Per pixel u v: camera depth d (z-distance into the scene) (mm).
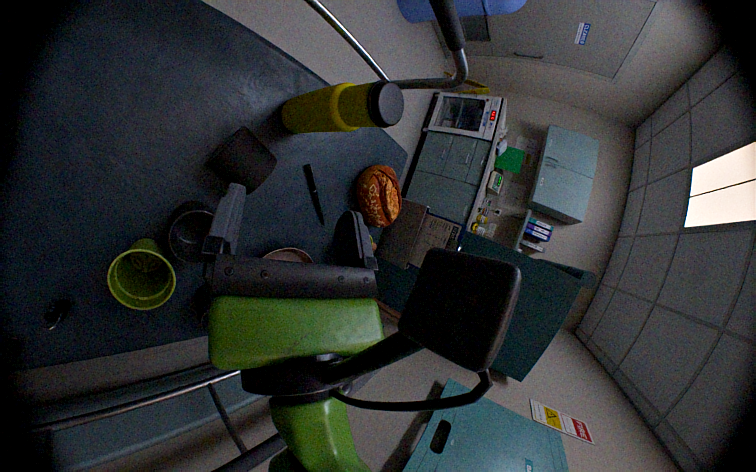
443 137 1875
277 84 248
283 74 245
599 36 516
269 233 375
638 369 525
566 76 1123
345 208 542
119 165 111
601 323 1146
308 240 476
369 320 106
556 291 567
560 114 1554
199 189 226
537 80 1426
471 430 386
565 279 549
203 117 184
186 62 122
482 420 424
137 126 112
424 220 733
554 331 558
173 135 160
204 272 72
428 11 895
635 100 736
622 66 578
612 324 988
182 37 97
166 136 152
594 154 1201
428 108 1957
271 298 81
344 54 899
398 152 637
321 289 98
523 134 1864
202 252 70
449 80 287
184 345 358
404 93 1524
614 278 1180
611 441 268
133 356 225
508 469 256
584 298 1516
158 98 119
